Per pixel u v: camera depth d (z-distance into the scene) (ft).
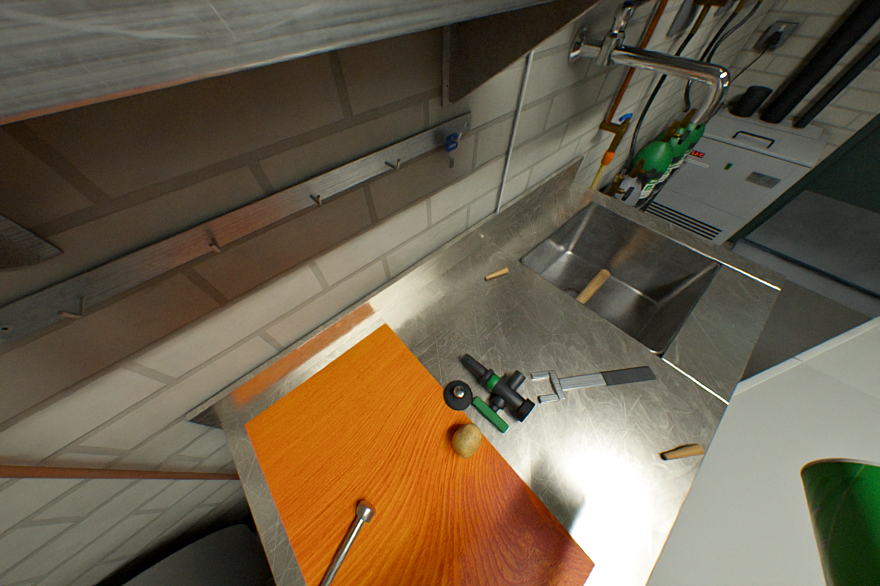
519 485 1.295
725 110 5.014
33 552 1.190
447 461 1.361
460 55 1.040
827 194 5.018
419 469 1.343
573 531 1.195
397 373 1.640
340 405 1.536
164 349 1.033
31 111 0.192
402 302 1.961
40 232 0.652
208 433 1.486
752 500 1.577
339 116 0.949
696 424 1.438
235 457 1.399
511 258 2.196
